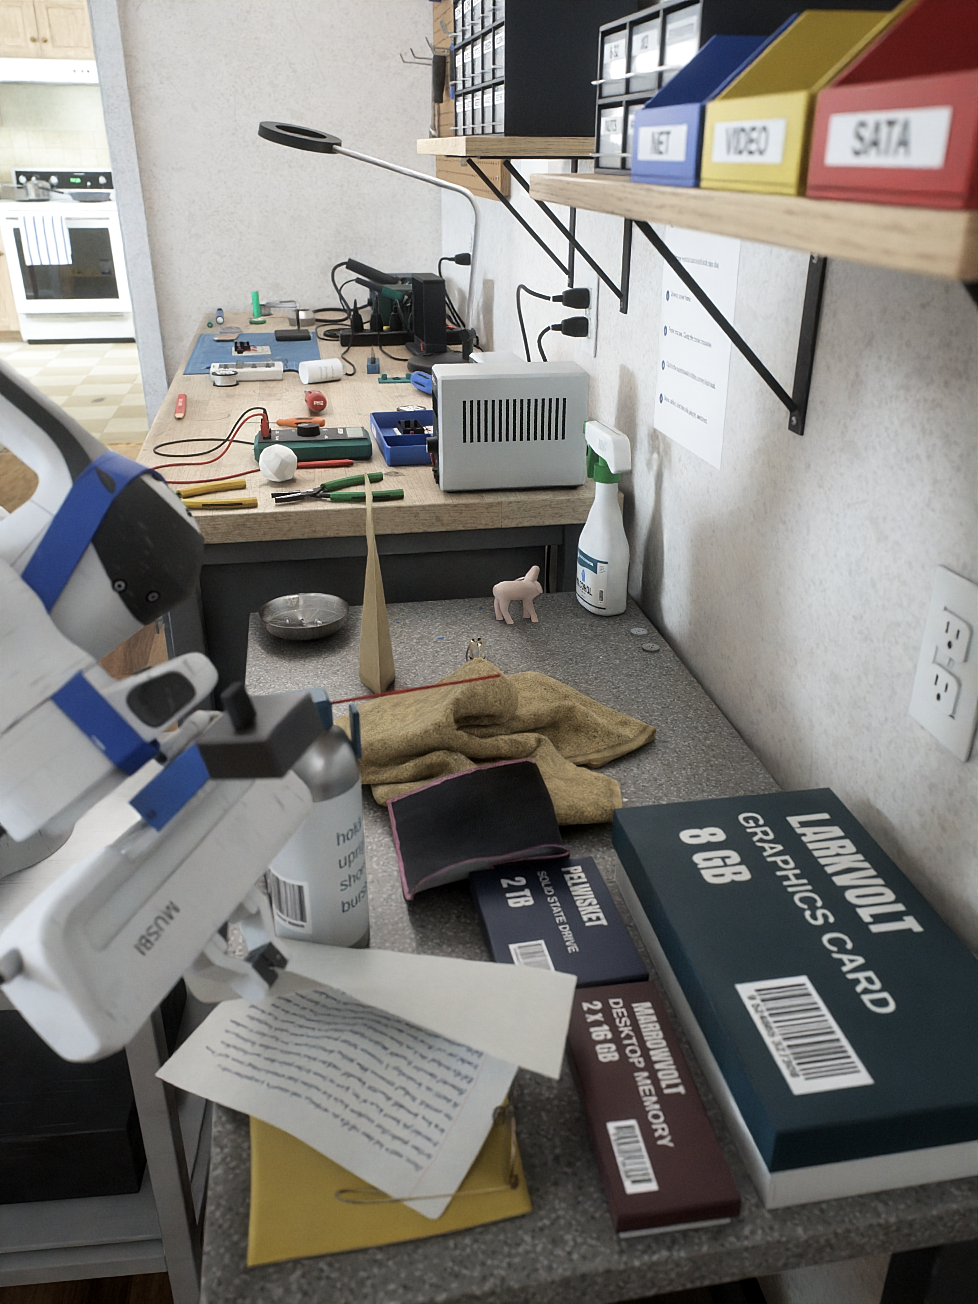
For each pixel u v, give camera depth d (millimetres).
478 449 1327
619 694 1112
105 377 6420
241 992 574
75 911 494
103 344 7496
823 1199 578
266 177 2751
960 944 669
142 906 527
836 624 862
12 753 505
